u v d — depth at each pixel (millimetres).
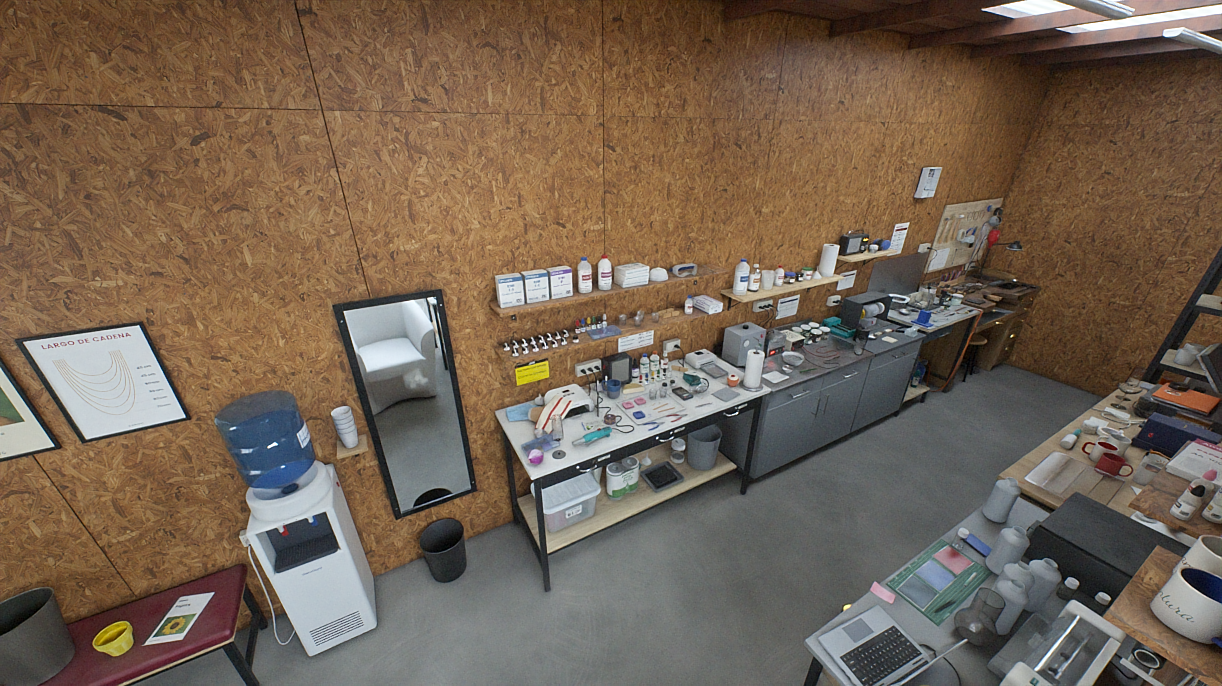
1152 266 3898
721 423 3376
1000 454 3573
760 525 2922
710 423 2649
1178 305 3817
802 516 2992
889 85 3147
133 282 1594
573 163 2228
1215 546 856
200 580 2070
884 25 2435
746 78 2540
